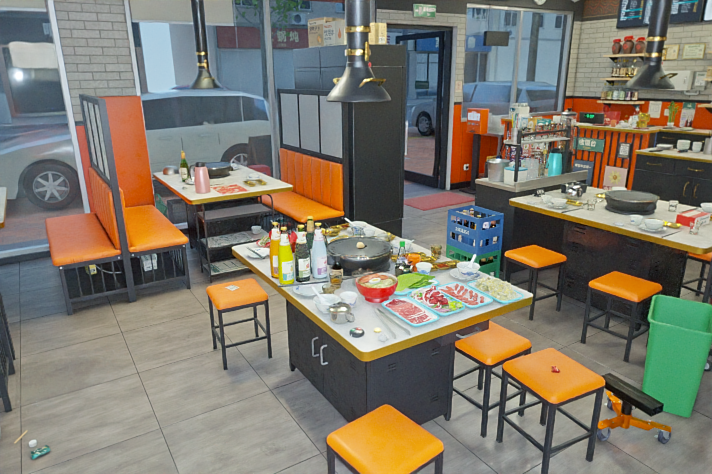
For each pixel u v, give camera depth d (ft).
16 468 7.686
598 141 19.633
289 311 9.598
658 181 17.040
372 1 20.608
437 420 8.627
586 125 19.880
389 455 5.801
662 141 23.679
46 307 13.022
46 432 8.454
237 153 26.143
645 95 25.210
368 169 16.139
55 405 9.143
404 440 6.024
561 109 28.436
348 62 7.589
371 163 16.142
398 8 21.212
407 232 18.763
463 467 7.597
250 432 8.391
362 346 6.152
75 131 16.252
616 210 11.741
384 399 7.671
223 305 9.770
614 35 25.996
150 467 7.670
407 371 7.782
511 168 13.531
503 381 7.759
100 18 15.754
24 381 9.875
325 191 16.667
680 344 8.327
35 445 8.154
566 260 12.079
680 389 8.534
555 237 14.714
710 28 22.402
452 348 8.182
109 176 12.274
